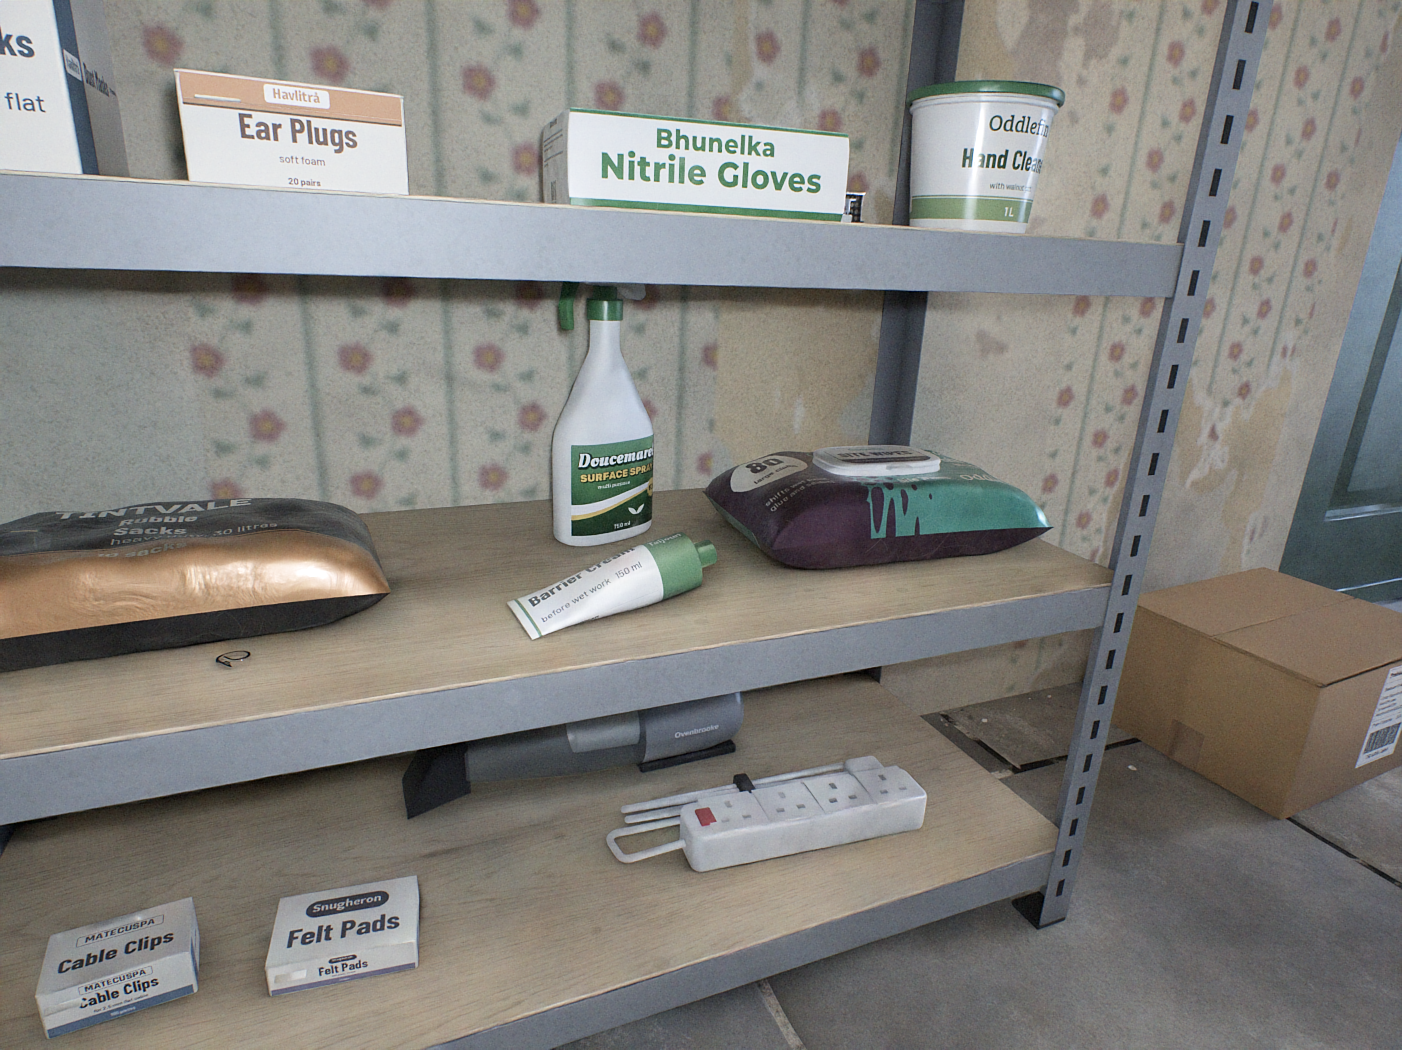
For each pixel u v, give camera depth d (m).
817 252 0.547
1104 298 1.181
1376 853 1.031
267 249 0.426
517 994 0.667
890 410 1.091
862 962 0.839
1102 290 0.653
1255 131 1.197
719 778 0.950
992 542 0.814
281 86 0.480
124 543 0.572
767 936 0.734
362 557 0.615
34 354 0.722
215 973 0.673
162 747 0.480
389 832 0.841
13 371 0.720
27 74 0.428
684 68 0.862
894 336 1.058
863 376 1.063
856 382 1.061
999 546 0.820
